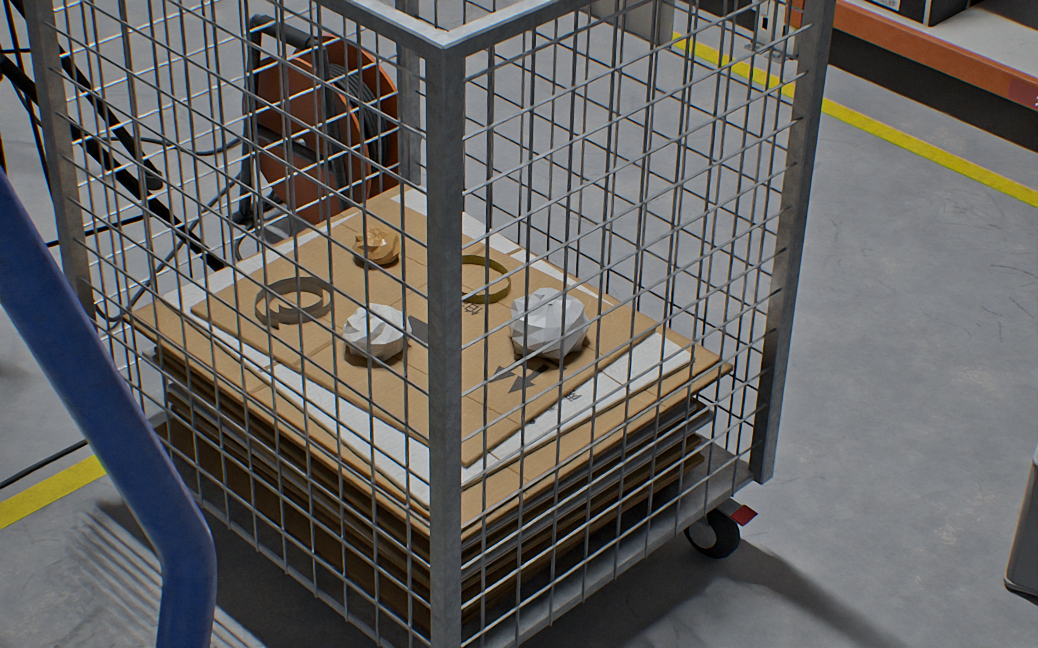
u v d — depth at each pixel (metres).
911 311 2.502
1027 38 2.902
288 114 1.546
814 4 1.707
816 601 2.035
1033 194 2.763
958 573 2.079
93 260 2.549
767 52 3.124
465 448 1.800
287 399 1.876
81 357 0.694
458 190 1.432
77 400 0.709
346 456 1.807
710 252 1.760
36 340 0.683
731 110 1.678
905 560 2.094
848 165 2.820
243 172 2.583
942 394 2.352
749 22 3.216
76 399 0.709
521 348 1.910
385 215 2.146
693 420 1.977
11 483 2.160
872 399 2.339
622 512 1.979
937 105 2.986
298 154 2.478
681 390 1.921
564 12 1.435
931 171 2.812
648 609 2.018
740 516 2.024
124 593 2.016
